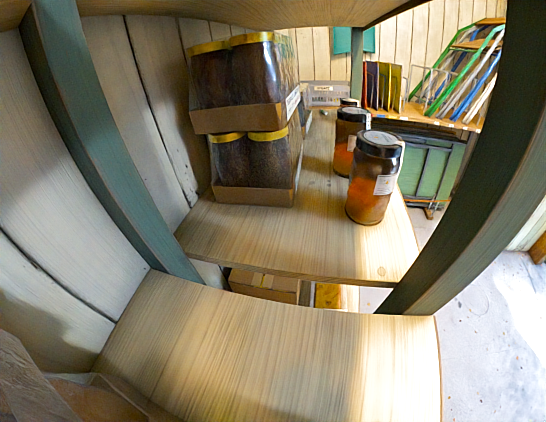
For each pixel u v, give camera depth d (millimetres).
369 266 241
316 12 354
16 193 103
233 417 132
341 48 1101
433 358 137
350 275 236
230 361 177
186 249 304
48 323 123
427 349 146
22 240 109
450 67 926
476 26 623
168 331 205
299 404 137
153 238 236
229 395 149
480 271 110
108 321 201
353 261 251
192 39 305
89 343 167
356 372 150
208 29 343
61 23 81
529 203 63
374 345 167
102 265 201
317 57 1228
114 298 215
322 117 706
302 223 317
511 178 63
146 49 218
